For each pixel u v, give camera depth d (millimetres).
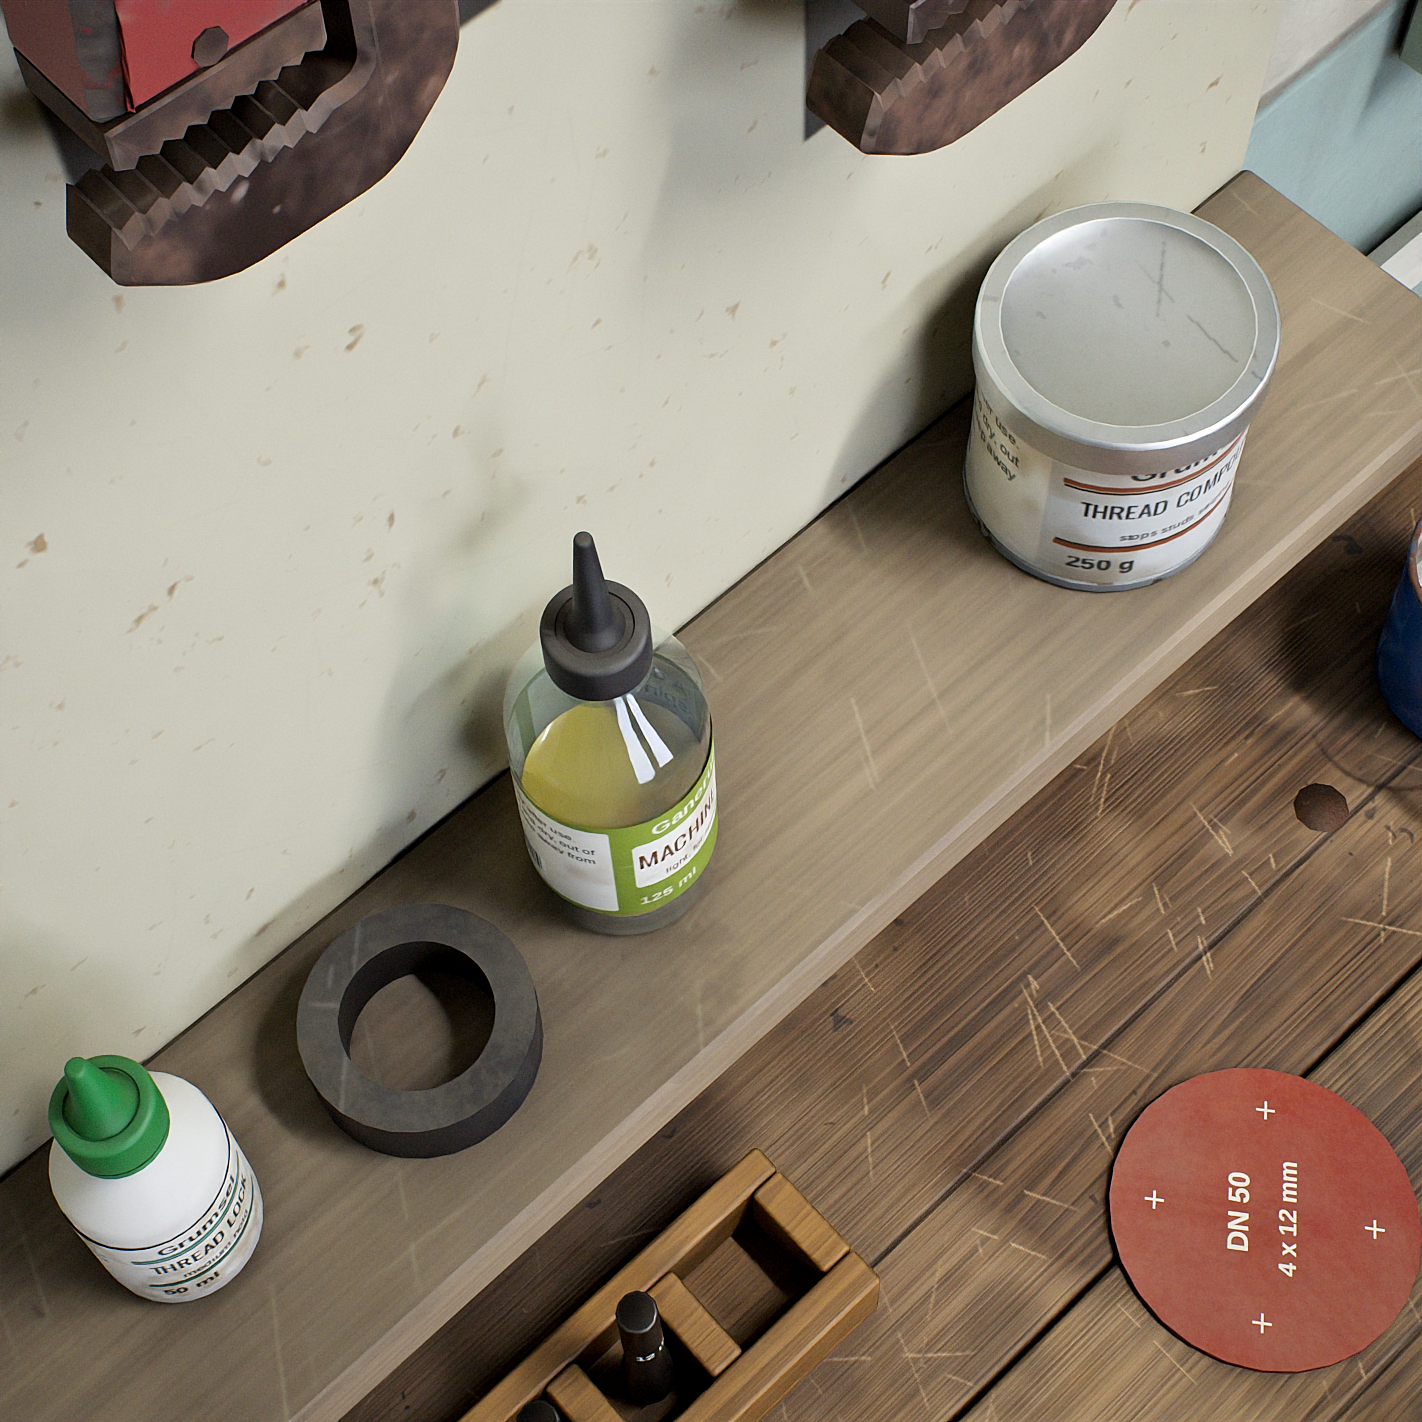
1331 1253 913
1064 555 667
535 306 521
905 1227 924
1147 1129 936
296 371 478
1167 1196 924
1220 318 635
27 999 564
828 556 686
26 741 497
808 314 611
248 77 356
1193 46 666
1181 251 645
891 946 977
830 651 672
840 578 683
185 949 601
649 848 591
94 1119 525
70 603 476
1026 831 998
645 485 609
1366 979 965
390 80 384
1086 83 635
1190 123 697
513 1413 863
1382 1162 928
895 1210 928
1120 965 970
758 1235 916
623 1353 867
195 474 477
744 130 534
